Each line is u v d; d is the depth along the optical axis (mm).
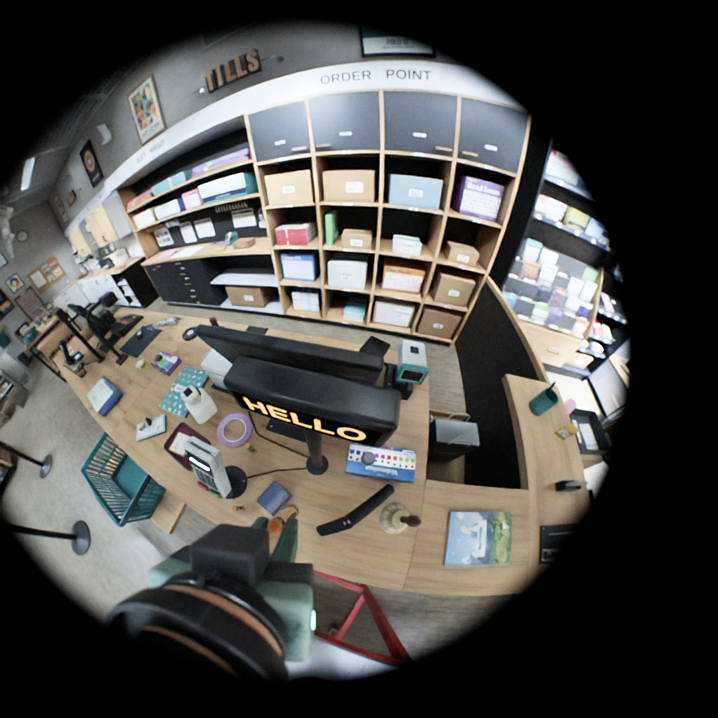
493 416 597
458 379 1548
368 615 561
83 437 1550
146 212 1978
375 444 192
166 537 962
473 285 1281
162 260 2323
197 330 386
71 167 1743
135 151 1529
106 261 2998
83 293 4185
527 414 445
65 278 3803
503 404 552
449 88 414
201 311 2866
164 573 53
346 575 300
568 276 853
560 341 1024
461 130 572
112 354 987
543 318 1062
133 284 2970
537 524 224
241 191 1533
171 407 673
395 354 730
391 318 1910
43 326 1955
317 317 2203
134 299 3328
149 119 1182
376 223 1583
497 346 958
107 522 976
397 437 522
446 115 547
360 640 452
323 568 320
